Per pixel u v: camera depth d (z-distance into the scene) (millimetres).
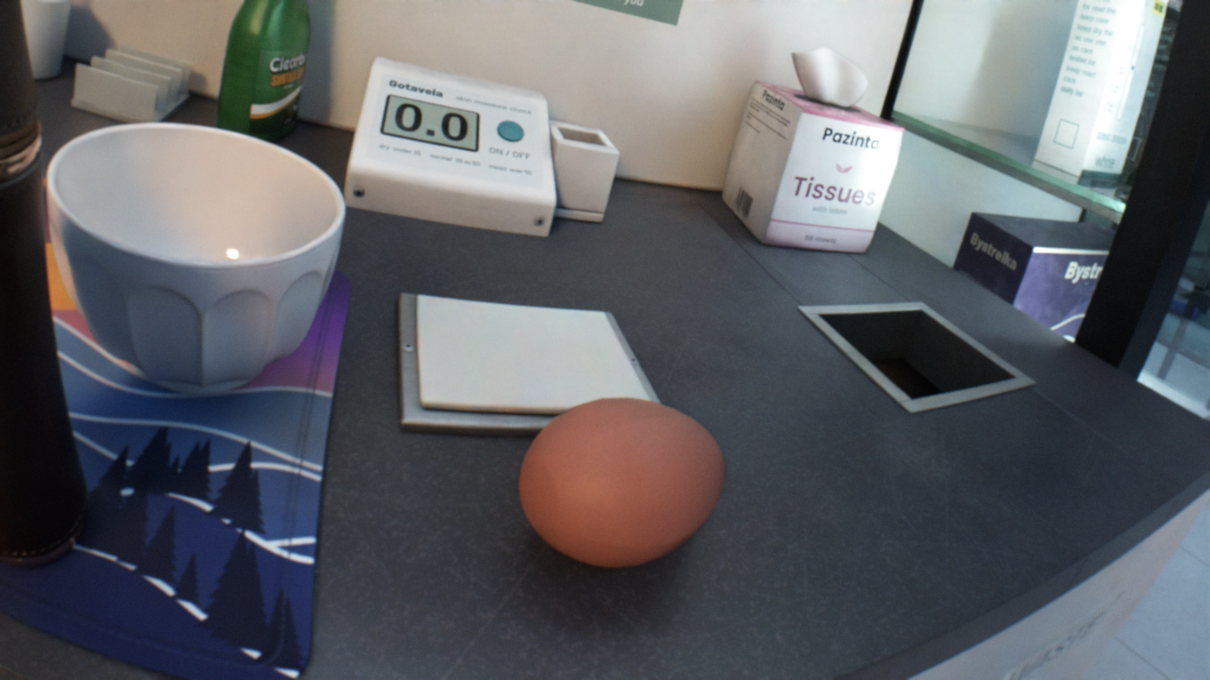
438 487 184
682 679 133
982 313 495
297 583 117
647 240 482
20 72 87
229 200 236
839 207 563
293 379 201
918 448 288
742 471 245
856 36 716
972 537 222
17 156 83
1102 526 232
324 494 157
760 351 359
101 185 182
